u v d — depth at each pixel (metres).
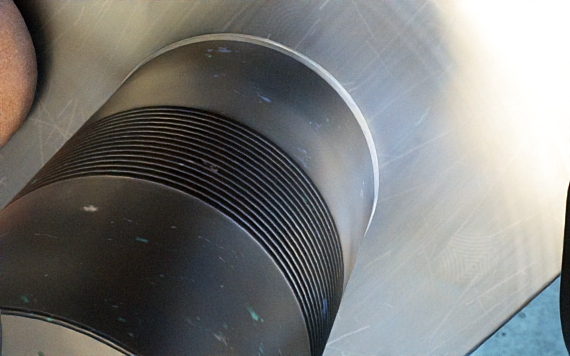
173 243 0.319
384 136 0.461
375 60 0.451
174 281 0.306
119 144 0.367
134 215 0.324
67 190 0.339
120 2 0.461
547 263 0.467
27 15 0.470
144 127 0.377
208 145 0.370
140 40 0.465
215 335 0.301
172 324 0.292
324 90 0.443
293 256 0.357
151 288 0.299
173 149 0.364
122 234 0.315
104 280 0.295
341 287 0.400
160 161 0.355
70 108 0.480
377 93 0.455
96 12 0.464
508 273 0.471
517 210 0.461
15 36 0.448
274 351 0.323
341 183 0.415
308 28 0.451
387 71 0.452
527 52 0.439
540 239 0.464
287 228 0.362
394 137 0.460
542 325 1.422
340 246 0.399
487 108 0.450
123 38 0.466
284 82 0.429
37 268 0.296
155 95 0.403
